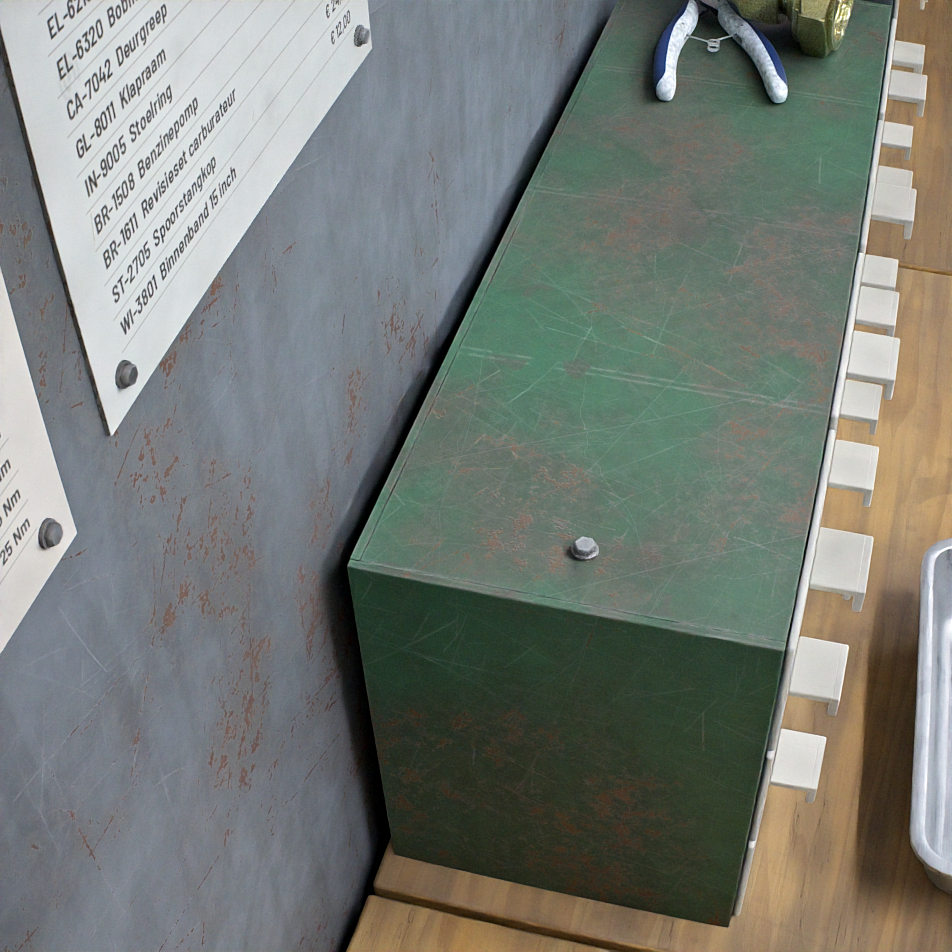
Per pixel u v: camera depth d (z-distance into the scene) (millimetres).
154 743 462
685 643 553
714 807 624
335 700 642
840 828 732
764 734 579
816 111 803
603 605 559
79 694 406
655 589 564
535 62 784
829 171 760
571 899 712
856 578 588
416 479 610
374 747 717
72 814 412
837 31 857
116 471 406
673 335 668
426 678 616
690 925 698
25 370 346
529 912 708
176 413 438
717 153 774
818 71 835
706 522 587
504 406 639
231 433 481
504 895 715
